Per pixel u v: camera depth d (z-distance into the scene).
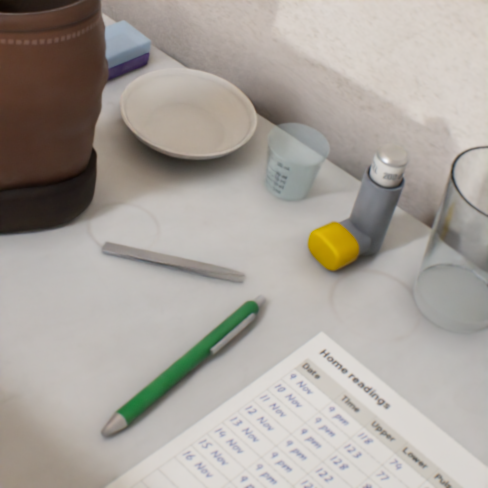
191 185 0.759
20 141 0.657
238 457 0.590
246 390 0.627
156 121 0.802
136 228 0.721
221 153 0.755
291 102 0.832
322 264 0.708
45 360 0.628
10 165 0.668
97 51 0.634
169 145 0.783
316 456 0.596
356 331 0.672
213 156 0.755
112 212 0.730
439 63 0.719
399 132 0.768
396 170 0.677
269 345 0.656
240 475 0.581
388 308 0.690
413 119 0.755
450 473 0.594
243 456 0.591
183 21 0.879
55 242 0.702
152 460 0.583
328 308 0.685
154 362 0.637
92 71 0.639
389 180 0.682
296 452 0.597
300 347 0.657
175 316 0.666
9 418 0.594
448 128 0.736
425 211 0.781
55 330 0.647
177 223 0.729
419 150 0.762
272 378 0.636
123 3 0.921
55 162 0.676
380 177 0.684
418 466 0.596
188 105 0.821
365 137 0.793
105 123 0.800
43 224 0.703
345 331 0.672
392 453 0.602
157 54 0.873
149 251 0.700
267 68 0.835
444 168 0.752
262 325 0.668
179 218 0.733
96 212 0.728
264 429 0.607
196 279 0.692
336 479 0.585
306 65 0.805
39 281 0.675
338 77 0.788
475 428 0.622
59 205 0.697
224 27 0.849
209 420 0.608
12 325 0.646
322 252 0.705
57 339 0.642
